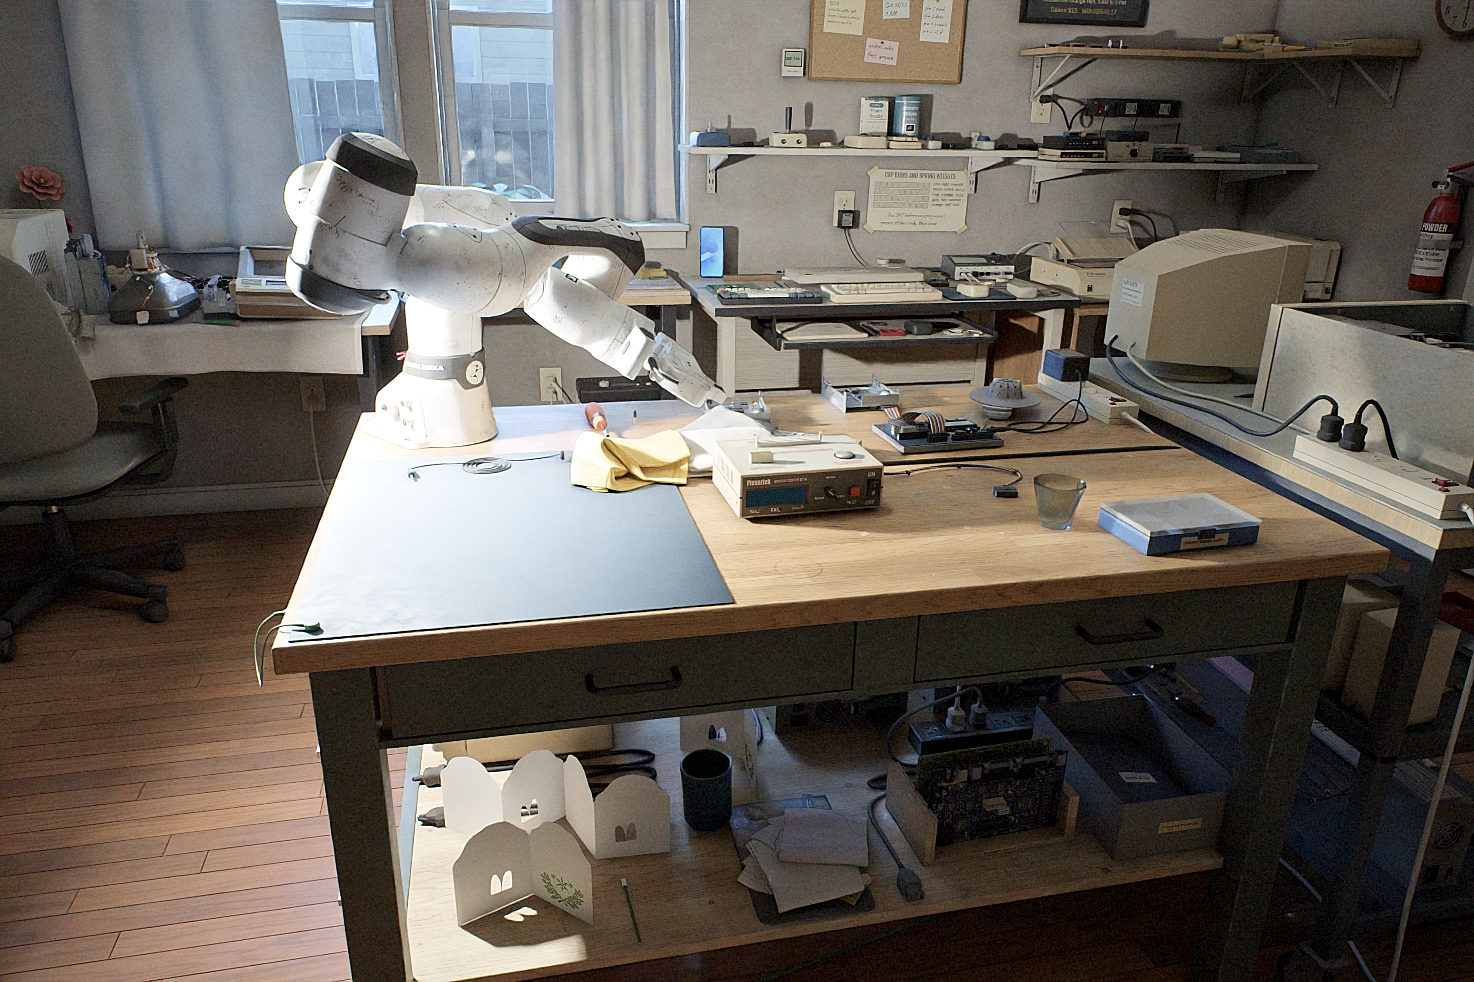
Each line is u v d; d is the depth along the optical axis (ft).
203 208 9.935
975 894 4.794
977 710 5.850
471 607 3.655
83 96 9.317
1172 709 6.868
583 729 5.670
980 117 11.554
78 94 9.325
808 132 11.183
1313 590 4.431
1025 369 11.685
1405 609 4.450
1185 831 5.054
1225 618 4.373
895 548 4.233
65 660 8.146
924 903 4.733
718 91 10.830
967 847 5.053
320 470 11.229
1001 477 5.077
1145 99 11.920
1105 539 4.366
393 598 3.709
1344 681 5.121
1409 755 4.673
